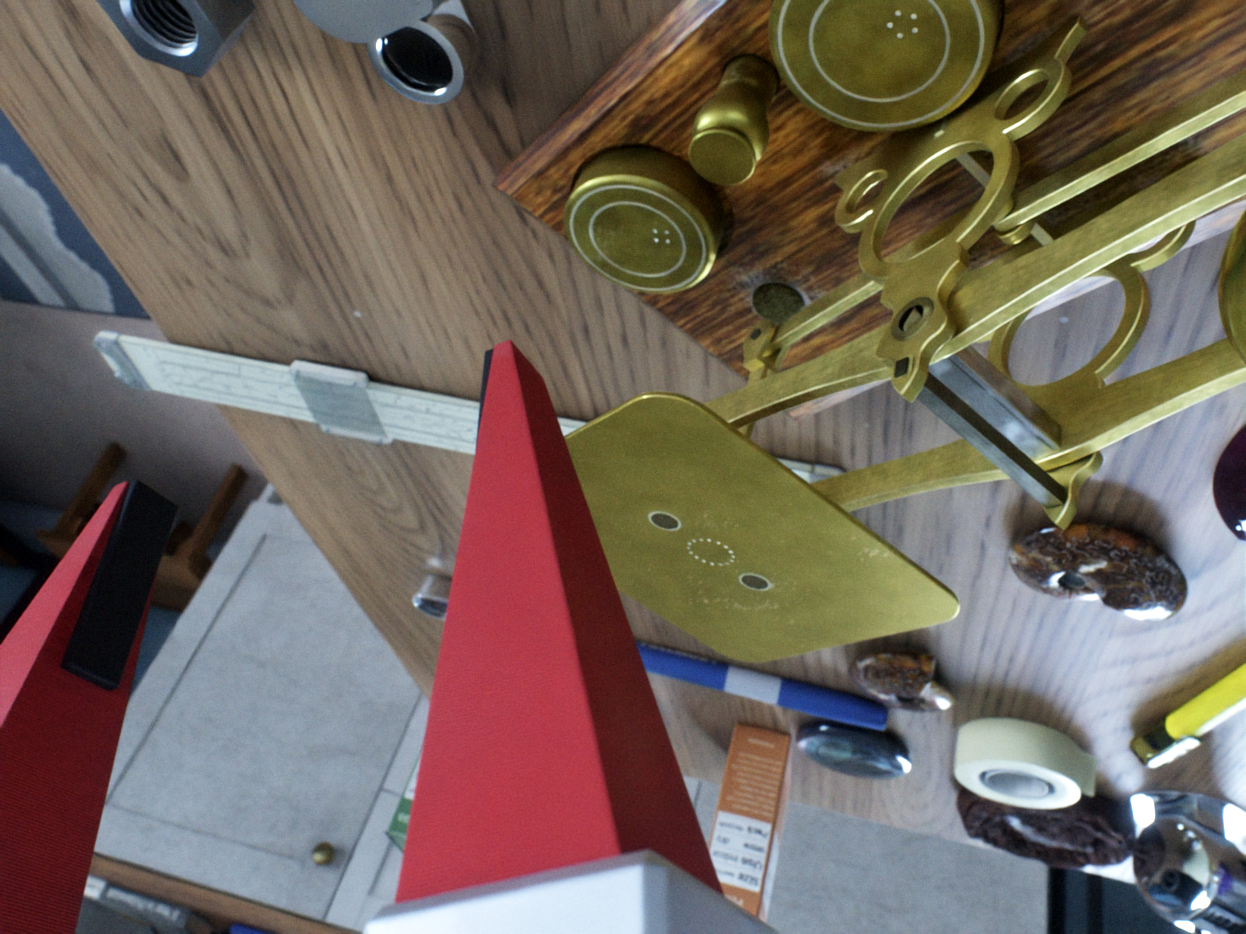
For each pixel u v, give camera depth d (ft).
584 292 1.037
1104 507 1.081
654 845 0.305
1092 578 1.110
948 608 0.721
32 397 7.398
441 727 0.335
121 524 0.521
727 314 0.945
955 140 0.673
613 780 0.302
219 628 6.417
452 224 1.012
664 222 0.830
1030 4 0.649
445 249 1.043
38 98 1.031
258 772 5.766
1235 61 0.643
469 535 0.396
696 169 0.699
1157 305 0.858
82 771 0.464
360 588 1.803
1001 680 1.435
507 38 0.824
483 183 0.957
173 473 7.757
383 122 0.931
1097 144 0.712
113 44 0.946
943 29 0.645
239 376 1.316
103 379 6.893
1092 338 0.905
